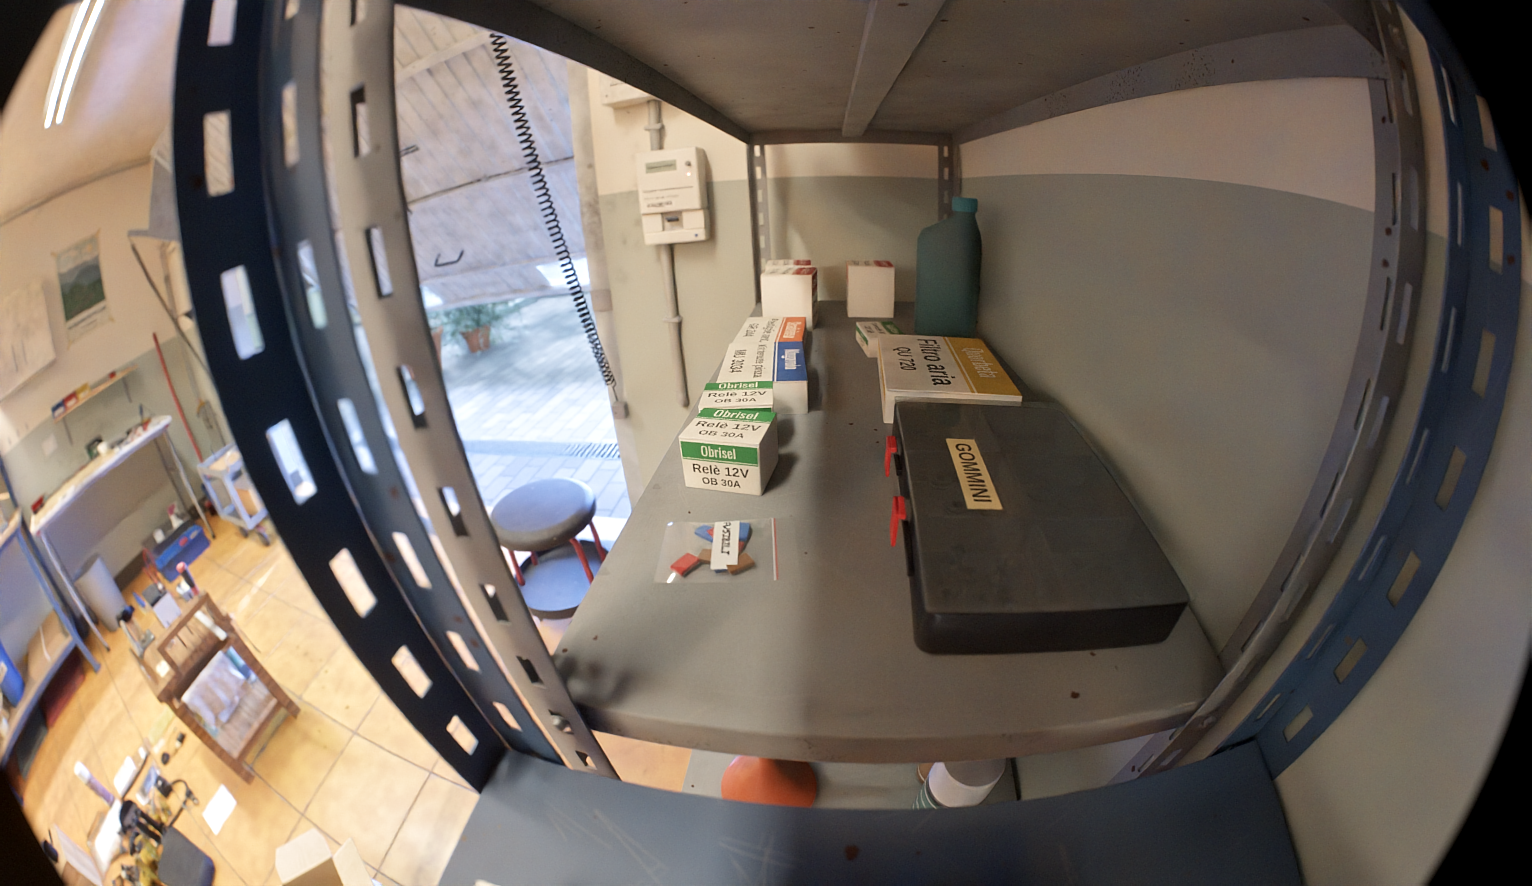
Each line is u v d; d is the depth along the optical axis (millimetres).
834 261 1134
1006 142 600
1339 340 122
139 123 730
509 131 1447
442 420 156
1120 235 351
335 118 106
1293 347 161
